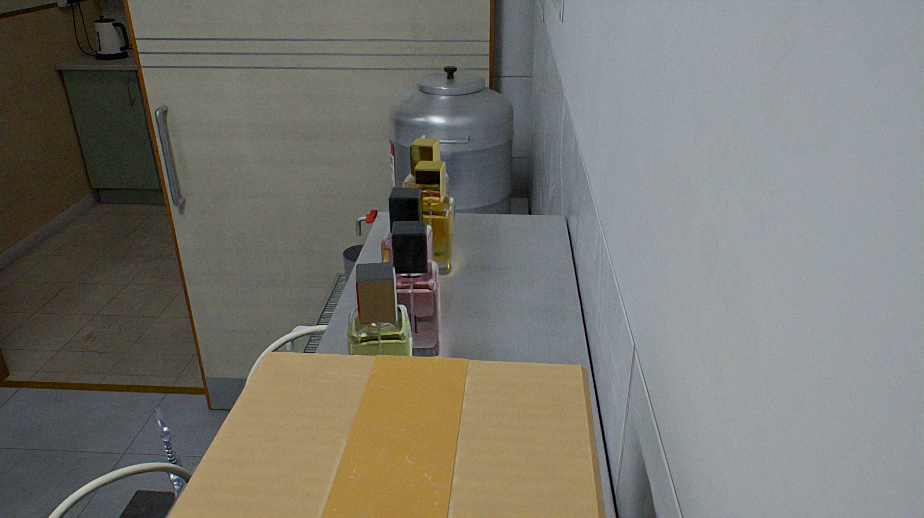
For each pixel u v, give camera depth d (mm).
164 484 2307
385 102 2072
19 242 3825
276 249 2316
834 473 136
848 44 135
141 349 3020
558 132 914
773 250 170
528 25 2003
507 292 598
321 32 1994
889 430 117
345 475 253
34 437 2517
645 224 327
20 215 3836
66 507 541
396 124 1612
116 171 4391
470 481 250
